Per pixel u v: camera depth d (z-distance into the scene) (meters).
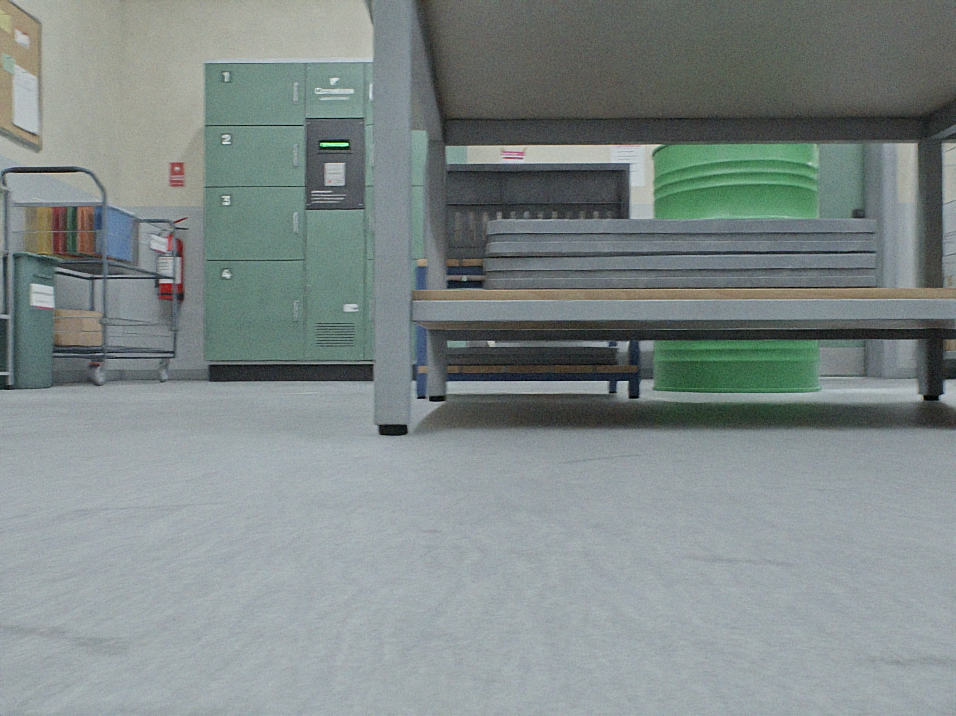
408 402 1.165
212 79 4.728
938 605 0.346
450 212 2.401
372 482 0.708
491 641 0.303
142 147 5.234
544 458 0.884
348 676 0.269
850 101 2.054
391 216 1.165
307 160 4.721
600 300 1.180
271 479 0.728
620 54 1.738
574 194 2.397
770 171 2.769
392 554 0.441
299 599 0.357
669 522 0.528
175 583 0.384
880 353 5.209
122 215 4.096
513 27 1.597
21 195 4.120
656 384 3.043
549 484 0.694
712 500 0.612
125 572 0.404
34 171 3.746
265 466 0.821
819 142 2.211
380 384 1.164
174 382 4.586
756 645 0.298
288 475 0.754
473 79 1.889
